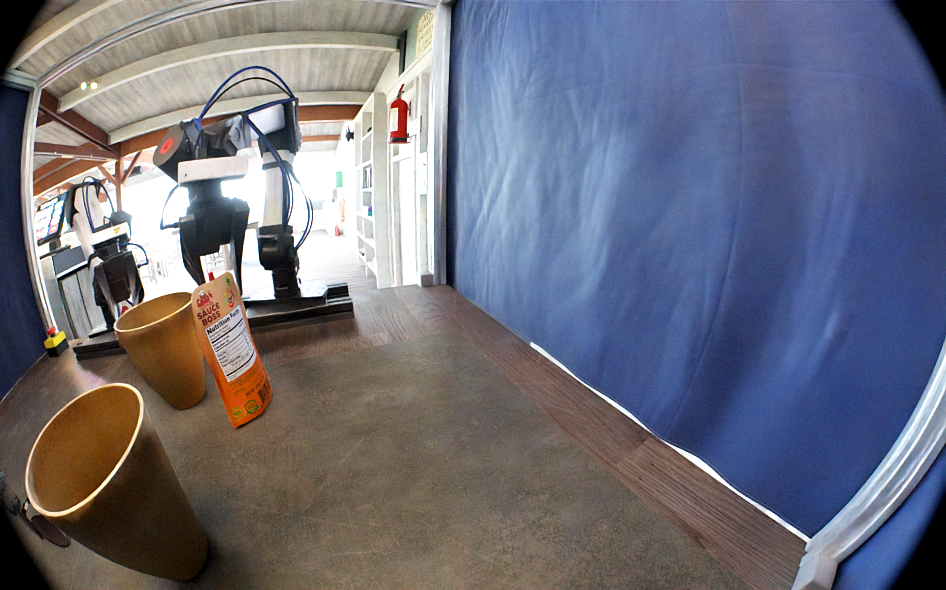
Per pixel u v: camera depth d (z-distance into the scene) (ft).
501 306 2.060
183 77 4.792
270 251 1.747
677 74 0.698
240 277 1.027
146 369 0.734
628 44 0.809
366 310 2.228
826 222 0.389
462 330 1.966
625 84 0.899
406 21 6.285
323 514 0.685
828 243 0.393
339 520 0.678
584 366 1.400
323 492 0.766
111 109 3.450
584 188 1.265
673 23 0.608
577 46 1.048
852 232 0.306
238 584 0.355
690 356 0.873
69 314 1.525
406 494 0.812
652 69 0.772
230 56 5.194
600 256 1.234
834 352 0.379
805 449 0.423
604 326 1.263
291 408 1.135
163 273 12.620
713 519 0.567
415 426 1.127
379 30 6.435
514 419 1.180
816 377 0.432
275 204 1.720
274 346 1.626
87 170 4.451
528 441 1.057
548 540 0.649
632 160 0.985
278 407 1.124
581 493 0.804
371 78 9.360
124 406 0.390
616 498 0.761
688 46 0.608
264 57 6.017
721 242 0.726
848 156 0.261
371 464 0.918
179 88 5.158
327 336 1.806
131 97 3.801
